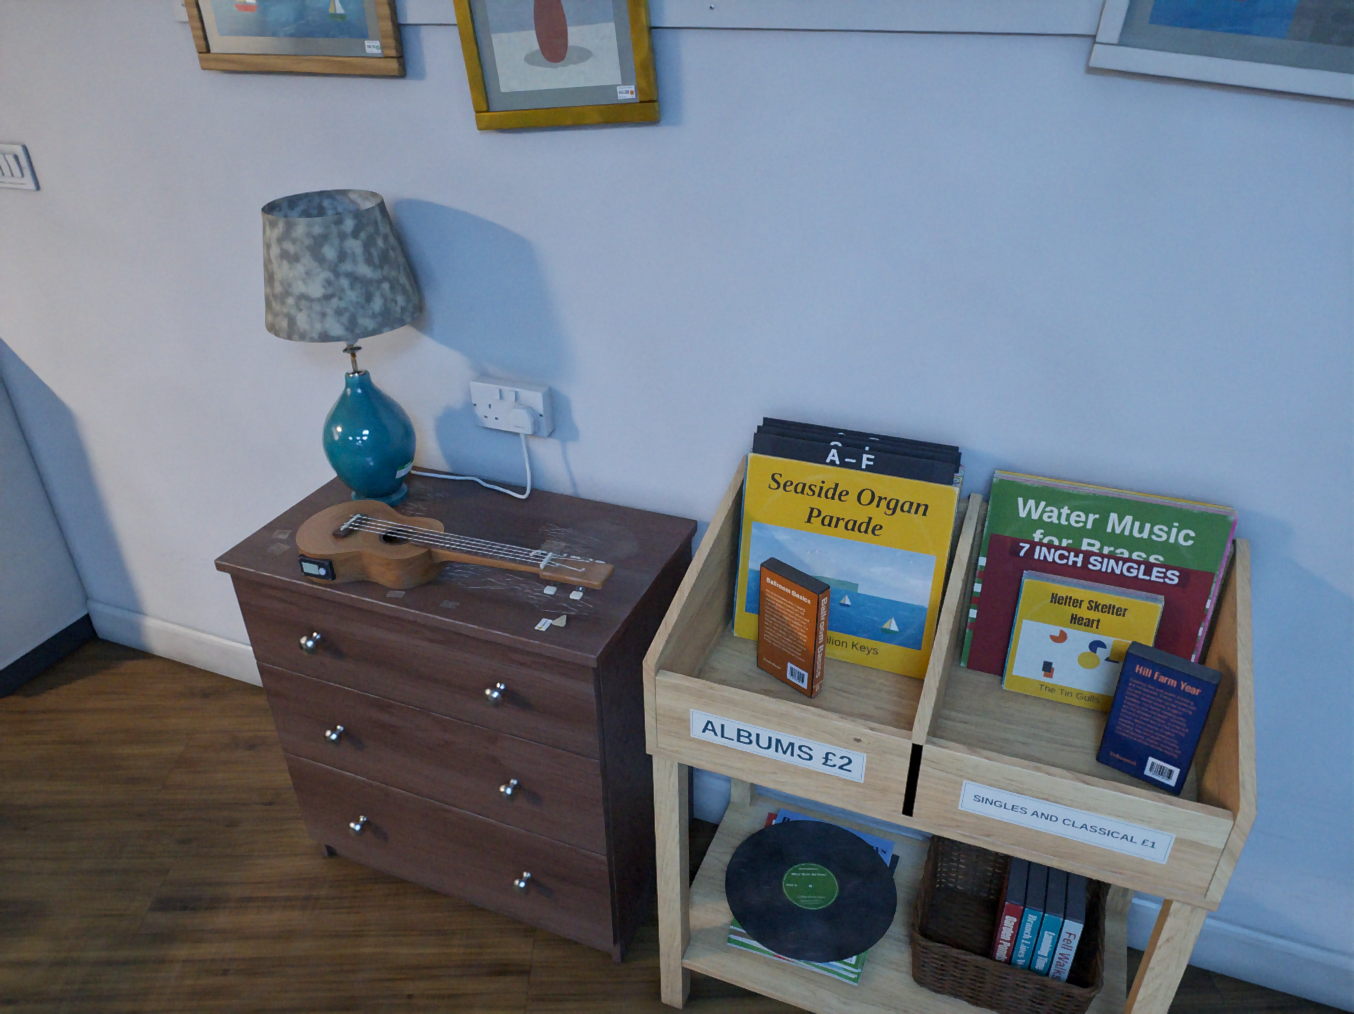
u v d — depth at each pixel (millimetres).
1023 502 1399
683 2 1292
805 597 1384
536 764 1550
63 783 2170
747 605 1568
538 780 1568
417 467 1867
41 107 1820
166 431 2134
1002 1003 1512
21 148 1879
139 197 1836
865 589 1483
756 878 1727
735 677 1507
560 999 1712
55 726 2331
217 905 1889
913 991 1568
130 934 1834
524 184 1521
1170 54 1104
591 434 1704
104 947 1811
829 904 1678
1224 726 1211
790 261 1420
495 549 1497
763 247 1425
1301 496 1309
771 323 1478
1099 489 1370
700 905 1715
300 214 1581
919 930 1559
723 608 1573
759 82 1316
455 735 1594
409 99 1525
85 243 1949
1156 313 1268
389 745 1678
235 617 2372
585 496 1776
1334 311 1191
